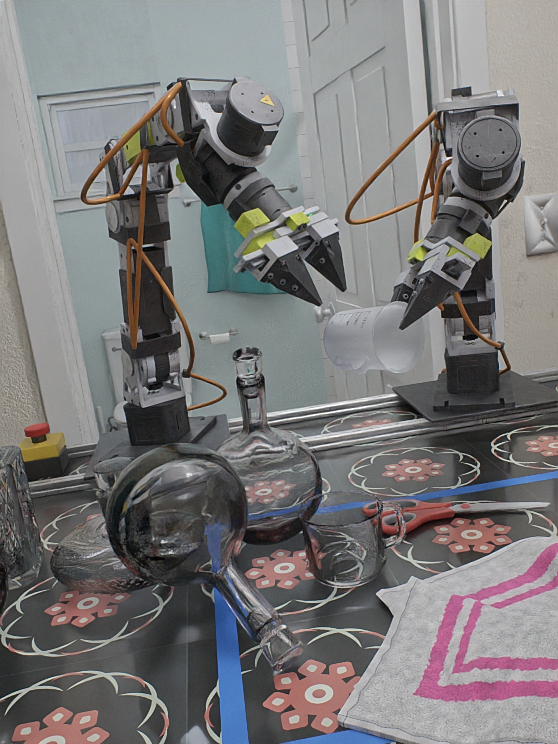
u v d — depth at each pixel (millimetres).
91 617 724
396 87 1497
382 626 643
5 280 1284
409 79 1433
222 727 543
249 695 575
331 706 550
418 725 512
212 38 3518
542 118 1362
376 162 1680
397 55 1465
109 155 786
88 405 1404
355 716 530
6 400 1329
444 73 1361
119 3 3426
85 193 827
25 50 3410
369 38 1588
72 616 730
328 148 2001
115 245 3658
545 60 1340
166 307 1093
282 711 552
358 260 1919
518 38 1324
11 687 627
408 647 599
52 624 720
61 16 3402
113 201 1018
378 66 1584
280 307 3849
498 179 716
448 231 787
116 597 756
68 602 759
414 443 1097
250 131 741
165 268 1072
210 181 809
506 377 1257
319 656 612
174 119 817
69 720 574
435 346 1561
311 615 675
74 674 633
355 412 1296
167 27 3478
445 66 1351
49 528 960
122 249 1050
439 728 507
